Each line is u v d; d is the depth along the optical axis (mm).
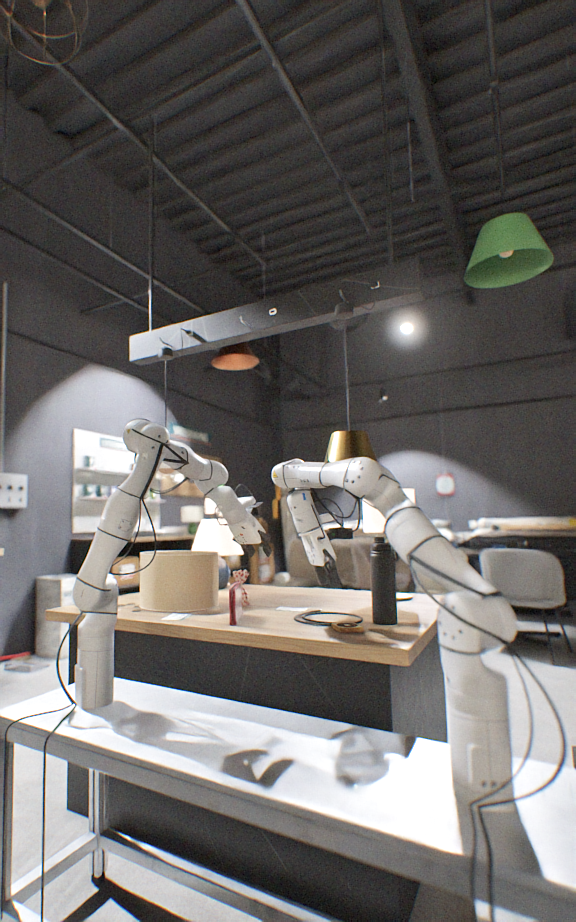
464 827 739
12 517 3978
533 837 714
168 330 2245
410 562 927
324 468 1272
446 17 3613
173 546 5420
